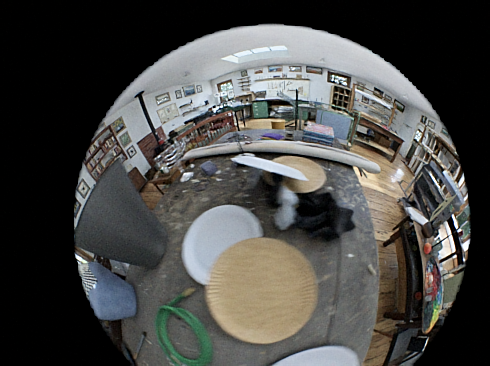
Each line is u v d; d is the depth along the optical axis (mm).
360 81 1374
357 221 297
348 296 202
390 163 1998
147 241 209
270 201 319
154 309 178
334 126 1879
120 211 116
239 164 437
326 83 2155
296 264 243
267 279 232
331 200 275
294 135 638
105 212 71
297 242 279
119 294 105
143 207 203
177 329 162
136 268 240
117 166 86
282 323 188
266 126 3044
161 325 151
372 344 445
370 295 191
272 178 254
